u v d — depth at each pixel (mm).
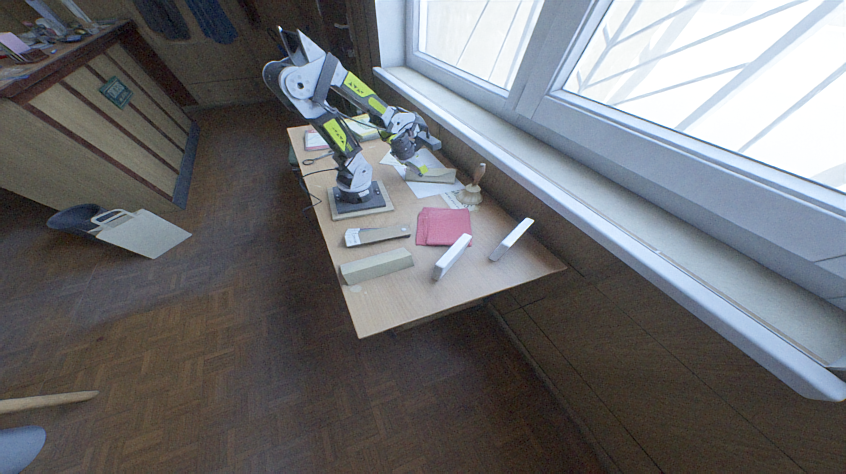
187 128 2288
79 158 1211
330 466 822
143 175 1473
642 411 584
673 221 458
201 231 1560
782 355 302
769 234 358
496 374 1000
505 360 1035
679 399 484
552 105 577
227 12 2290
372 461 829
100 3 2015
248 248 1461
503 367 1018
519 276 552
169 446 860
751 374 363
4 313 1200
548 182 543
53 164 1198
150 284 1302
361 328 477
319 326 1141
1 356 1066
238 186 1875
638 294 470
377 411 922
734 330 328
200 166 2069
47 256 1436
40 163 1176
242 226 1586
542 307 782
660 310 445
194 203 1745
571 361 761
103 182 1352
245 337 1111
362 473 810
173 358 1054
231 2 2243
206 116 2763
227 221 1618
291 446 857
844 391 276
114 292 1272
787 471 372
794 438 348
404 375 1001
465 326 1134
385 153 918
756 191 352
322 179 810
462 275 555
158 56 2372
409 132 634
